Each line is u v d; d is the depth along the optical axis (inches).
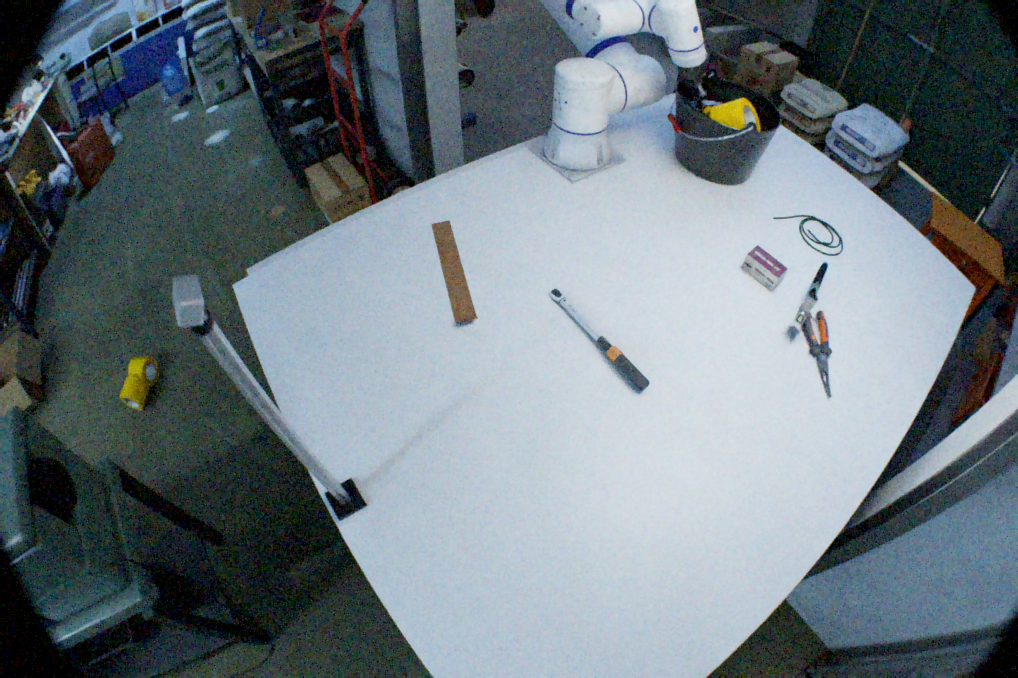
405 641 53.04
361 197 91.91
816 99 100.82
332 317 43.07
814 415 37.95
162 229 96.58
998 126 83.22
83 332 78.59
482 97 125.36
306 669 49.27
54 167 107.53
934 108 100.67
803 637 51.74
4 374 66.33
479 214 50.98
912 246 51.74
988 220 80.01
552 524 33.13
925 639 33.22
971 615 26.96
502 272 46.36
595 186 54.11
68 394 69.59
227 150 114.64
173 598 40.96
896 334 43.18
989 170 92.72
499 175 54.91
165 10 139.07
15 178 96.00
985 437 23.82
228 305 83.20
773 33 128.06
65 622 24.96
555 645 28.10
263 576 56.21
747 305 44.77
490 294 44.82
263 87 118.14
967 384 65.02
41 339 76.94
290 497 63.42
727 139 49.19
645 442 36.81
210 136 120.27
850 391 39.27
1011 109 75.75
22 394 60.96
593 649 27.91
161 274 88.03
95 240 95.83
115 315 81.43
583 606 29.70
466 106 122.37
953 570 28.82
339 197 88.64
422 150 85.70
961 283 48.45
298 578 56.69
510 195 52.84
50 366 72.96
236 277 87.26
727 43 133.88
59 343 76.59
